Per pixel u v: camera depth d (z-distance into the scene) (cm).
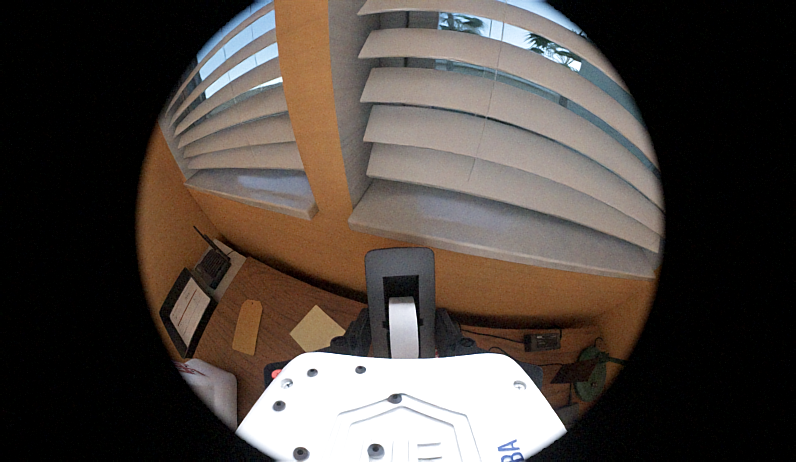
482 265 23.7
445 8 6.4
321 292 39.3
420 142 16.2
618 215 14.4
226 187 25.9
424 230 19.2
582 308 29.0
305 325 32.4
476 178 18.4
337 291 53.8
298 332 31.0
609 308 27.0
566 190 16.4
